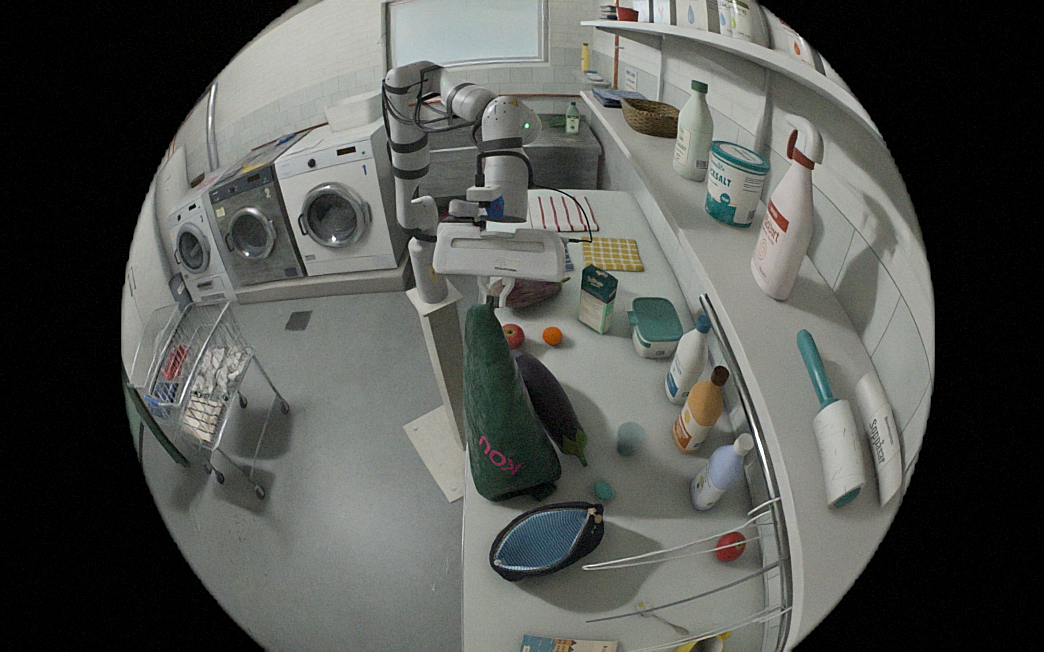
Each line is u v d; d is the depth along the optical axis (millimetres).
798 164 350
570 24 2003
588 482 818
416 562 1456
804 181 353
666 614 590
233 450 1743
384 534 1537
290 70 1956
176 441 1684
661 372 1021
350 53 2009
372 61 2110
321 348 2308
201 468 1602
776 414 341
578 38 2093
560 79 2352
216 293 2584
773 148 614
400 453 1835
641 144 855
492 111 538
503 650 554
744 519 719
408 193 914
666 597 618
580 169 2291
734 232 578
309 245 2401
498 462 727
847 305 461
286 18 1295
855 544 209
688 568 659
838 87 130
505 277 600
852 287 442
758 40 312
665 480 811
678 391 912
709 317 536
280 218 2211
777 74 483
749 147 706
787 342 409
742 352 403
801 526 252
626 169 1811
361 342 2342
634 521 749
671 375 936
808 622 162
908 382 282
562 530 738
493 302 613
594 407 952
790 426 329
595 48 2083
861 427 312
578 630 585
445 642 1189
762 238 459
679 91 1015
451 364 1422
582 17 1950
